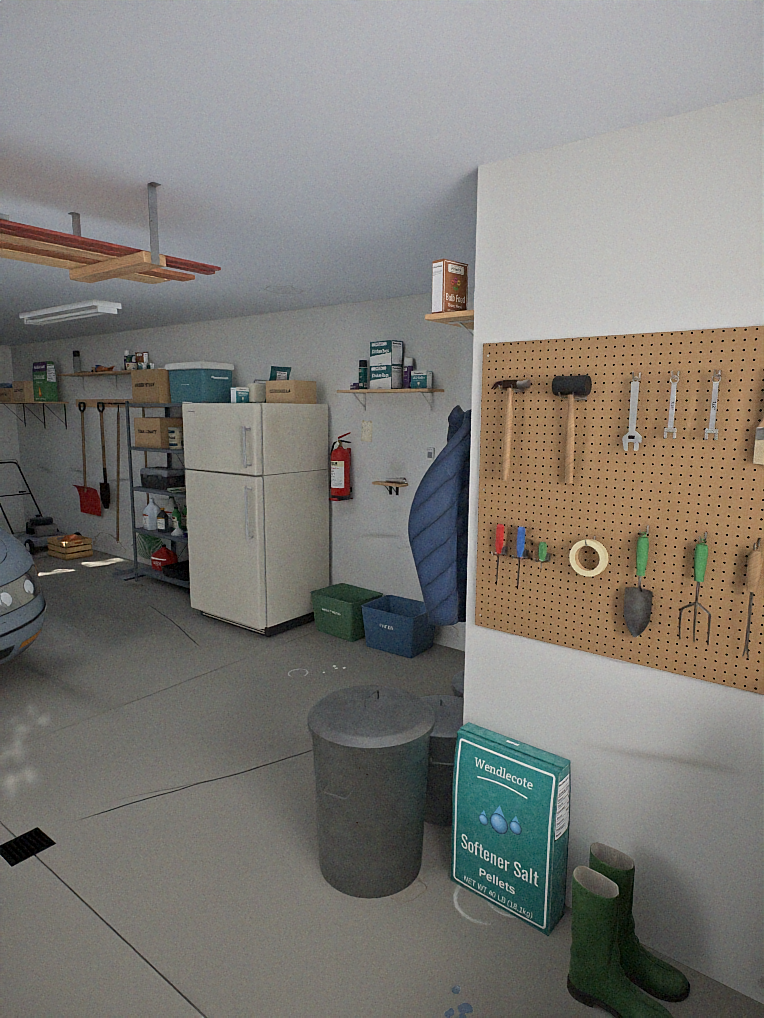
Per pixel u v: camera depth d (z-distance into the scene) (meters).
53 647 4.427
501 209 2.003
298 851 2.408
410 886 2.236
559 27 1.296
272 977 1.874
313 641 4.579
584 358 1.874
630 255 1.784
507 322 2.036
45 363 7.241
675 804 1.888
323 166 2.049
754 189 1.587
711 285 1.670
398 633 4.286
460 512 2.309
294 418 4.595
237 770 2.943
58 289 4.238
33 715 3.451
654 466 1.789
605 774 2.012
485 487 2.129
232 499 4.548
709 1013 1.772
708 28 1.295
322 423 4.830
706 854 1.850
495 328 2.064
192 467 4.797
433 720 2.231
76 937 2.010
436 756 2.504
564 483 1.957
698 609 1.762
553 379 1.862
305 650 4.408
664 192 1.713
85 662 4.172
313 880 2.260
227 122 1.739
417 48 1.375
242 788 2.804
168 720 3.408
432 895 2.195
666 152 1.698
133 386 5.805
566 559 1.982
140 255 2.242
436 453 4.365
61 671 4.027
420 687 3.835
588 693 2.015
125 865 2.327
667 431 1.715
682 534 1.764
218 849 2.415
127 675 3.975
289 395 4.670
